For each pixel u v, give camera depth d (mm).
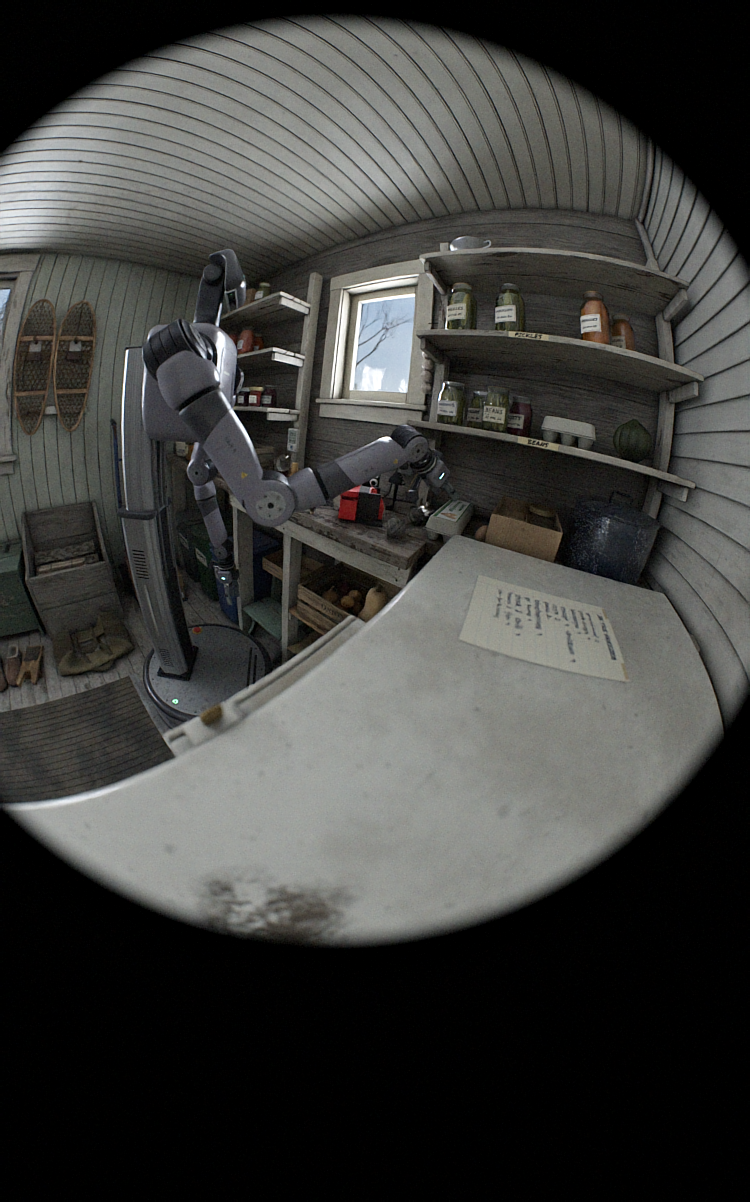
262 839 71
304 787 120
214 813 83
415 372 1036
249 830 76
